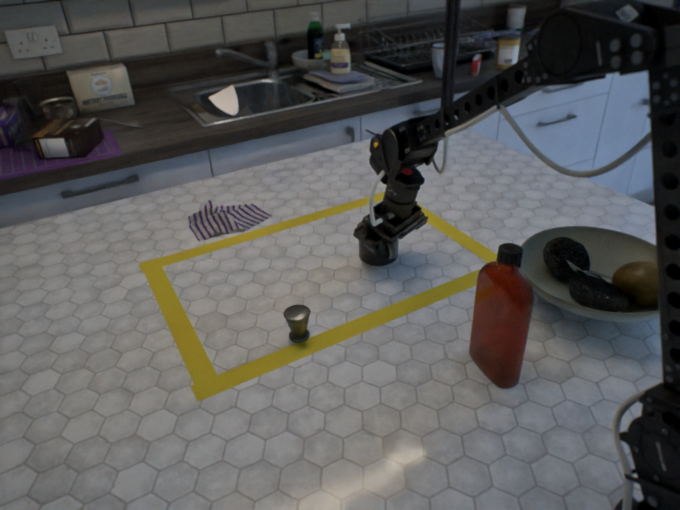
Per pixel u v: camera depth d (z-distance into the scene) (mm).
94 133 1457
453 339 883
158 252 1153
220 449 721
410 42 2255
